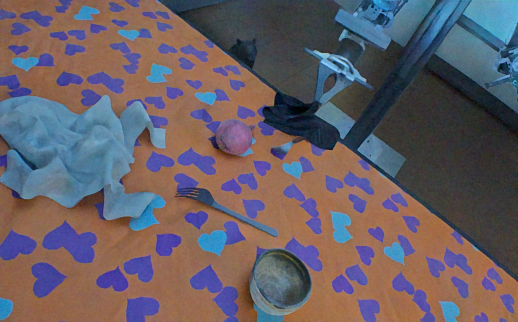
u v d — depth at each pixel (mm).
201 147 728
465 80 3239
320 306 588
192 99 817
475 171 2458
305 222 693
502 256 1963
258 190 705
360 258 682
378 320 607
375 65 3024
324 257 655
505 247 2026
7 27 761
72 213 545
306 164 806
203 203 639
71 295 470
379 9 837
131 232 559
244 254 601
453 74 3225
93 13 902
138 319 481
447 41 3305
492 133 2969
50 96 679
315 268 632
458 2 904
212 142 748
